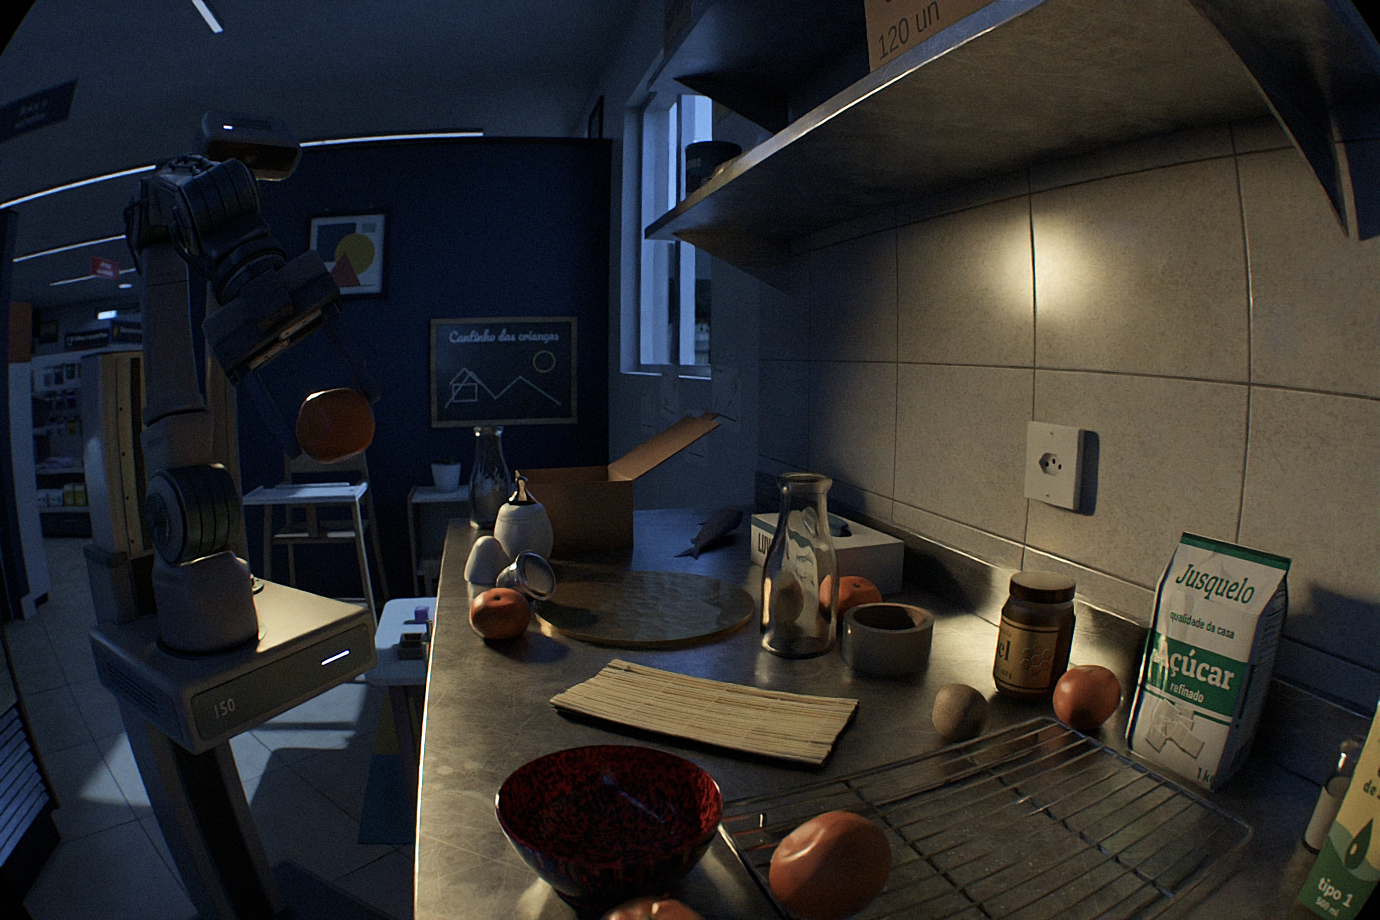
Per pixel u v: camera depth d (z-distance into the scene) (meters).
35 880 0.915
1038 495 0.735
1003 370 0.809
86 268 6.403
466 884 0.366
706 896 0.370
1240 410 0.481
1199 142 0.479
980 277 0.836
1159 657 0.458
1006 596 0.787
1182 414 0.550
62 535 4.139
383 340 2.980
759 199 0.997
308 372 2.895
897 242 1.013
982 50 0.426
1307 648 0.399
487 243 3.055
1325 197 0.324
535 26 2.800
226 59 2.467
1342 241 0.349
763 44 1.076
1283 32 0.257
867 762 0.522
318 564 3.009
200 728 0.622
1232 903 0.269
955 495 0.914
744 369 1.647
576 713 0.599
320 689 0.818
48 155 2.730
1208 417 0.519
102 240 5.154
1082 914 0.308
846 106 0.592
